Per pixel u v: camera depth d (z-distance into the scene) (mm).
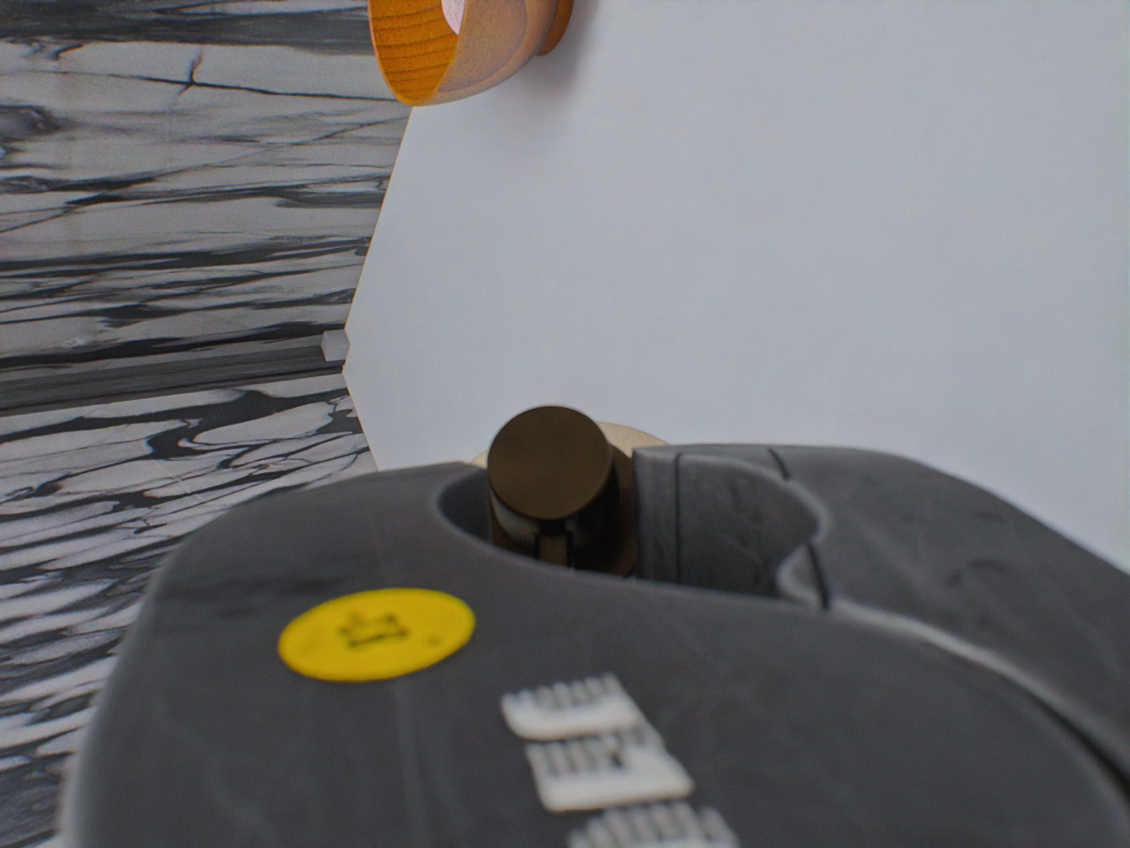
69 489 910
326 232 945
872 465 85
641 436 183
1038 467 372
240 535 75
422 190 854
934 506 70
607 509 130
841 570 59
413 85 638
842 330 452
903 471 81
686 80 522
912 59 394
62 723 784
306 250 955
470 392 827
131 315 922
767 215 484
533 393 729
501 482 125
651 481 112
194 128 760
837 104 433
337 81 784
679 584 108
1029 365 369
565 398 688
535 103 664
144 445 973
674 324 565
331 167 869
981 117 370
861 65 417
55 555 867
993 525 65
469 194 773
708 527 100
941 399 408
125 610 865
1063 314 353
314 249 959
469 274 795
